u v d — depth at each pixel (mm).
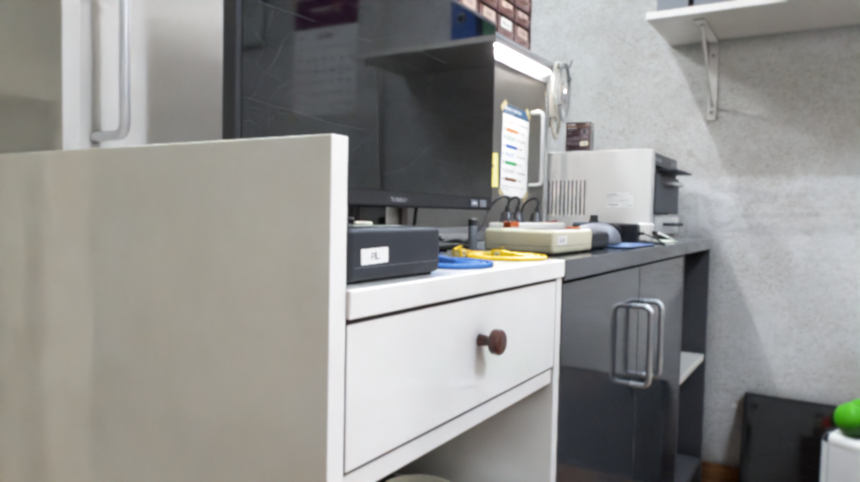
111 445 598
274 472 488
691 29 1742
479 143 1111
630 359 1156
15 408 688
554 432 845
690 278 1876
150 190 556
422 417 566
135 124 734
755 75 1806
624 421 1140
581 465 946
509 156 1524
